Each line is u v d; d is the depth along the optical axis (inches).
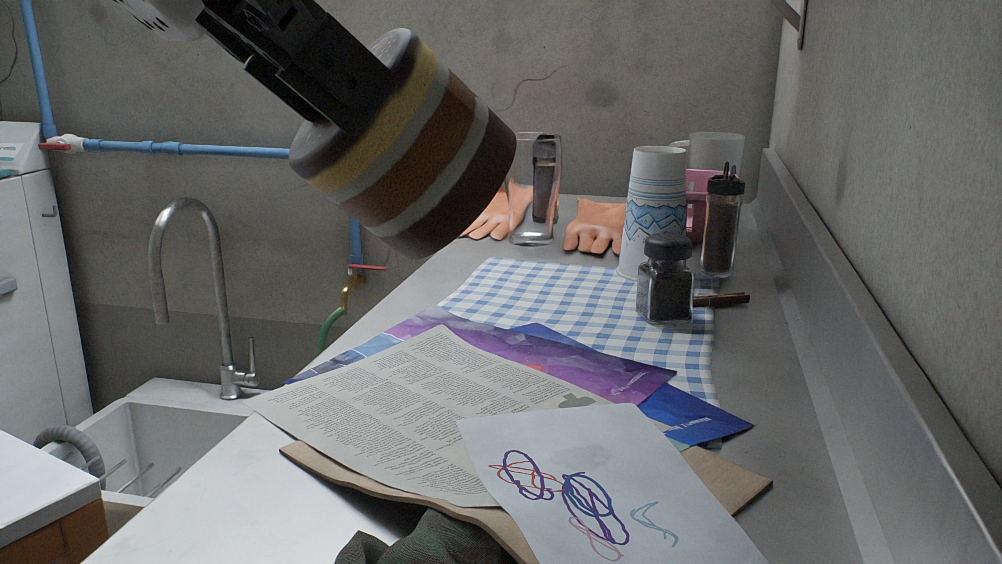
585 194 62.64
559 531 18.29
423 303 35.10
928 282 19.41
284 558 18.23
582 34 59.02
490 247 44.11
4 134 70.31
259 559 18.19
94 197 73.15
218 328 74.44
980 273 16.16
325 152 13.50
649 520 19.46
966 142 17.55
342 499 20.52
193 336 75.37
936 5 20.51
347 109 12.73
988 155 16.22
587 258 42.14
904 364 19.31
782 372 28.31
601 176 61.92
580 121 60.99
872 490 19.74
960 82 18.24
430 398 25.46
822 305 28.19
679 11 57.03
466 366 27.99
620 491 20.59
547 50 59.94
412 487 19.88
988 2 16.89
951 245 17.99
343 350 29.95
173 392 74.31
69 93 70.42
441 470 21.30
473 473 21.24
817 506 20.36
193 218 71.43
